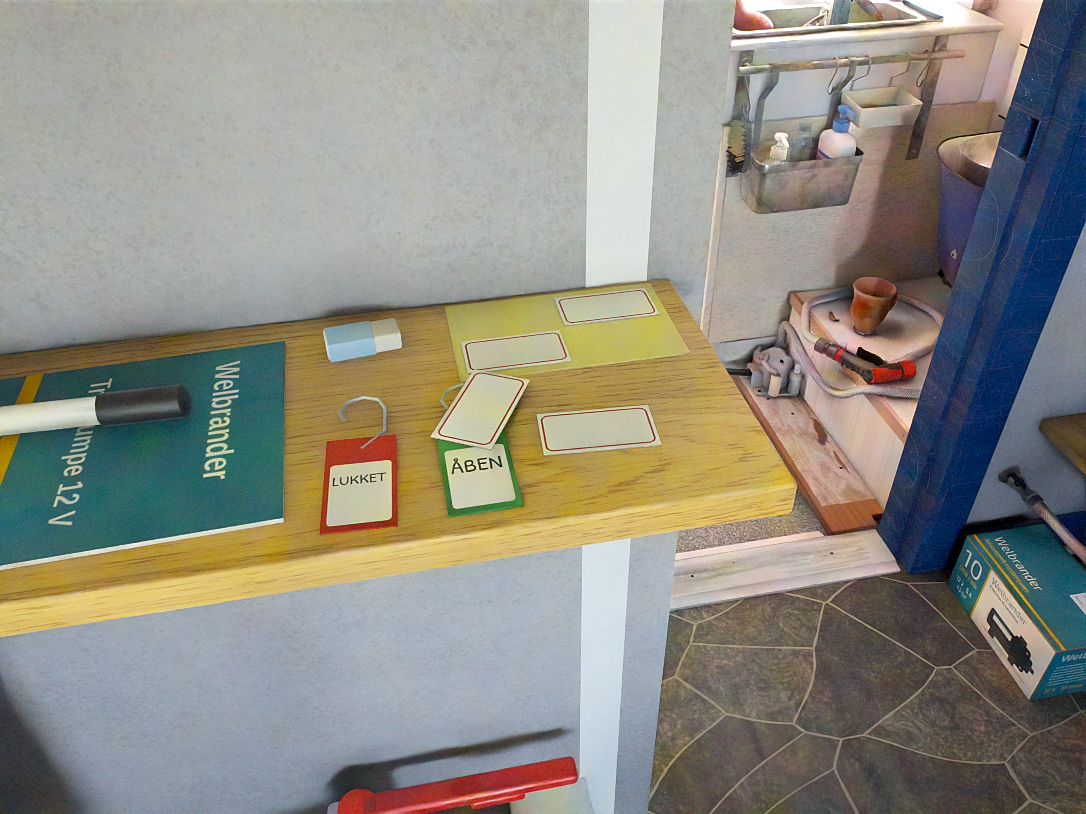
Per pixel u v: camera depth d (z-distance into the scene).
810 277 2.171
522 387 0.458
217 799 0.811
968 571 1.660
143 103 0.435
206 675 0.704
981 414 1.508
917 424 1.632
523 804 0.891
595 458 0.419
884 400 1.808
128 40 0.417
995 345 1.415
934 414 1.573
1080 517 1.744
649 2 0.453
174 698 0.713
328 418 0.447
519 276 0.536
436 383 0.470
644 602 0.755
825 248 2.126
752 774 1.429
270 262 0.499
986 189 1.356
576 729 0.856
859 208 2.076
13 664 0.655
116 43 0.417
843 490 1.920
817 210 2.056
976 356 1.453
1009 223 1.323
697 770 1.436
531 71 0.462
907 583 1.741
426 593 0.695
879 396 1.819
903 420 1.761
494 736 0.836
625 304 0.528
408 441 0.431
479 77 0.459
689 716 1.515
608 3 0.449
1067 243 1.315
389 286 0.523
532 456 0.421
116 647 0.665
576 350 0.491
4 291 0.480
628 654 0.797
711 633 1.654
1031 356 1.446
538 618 0.741
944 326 1.509
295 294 0.515
